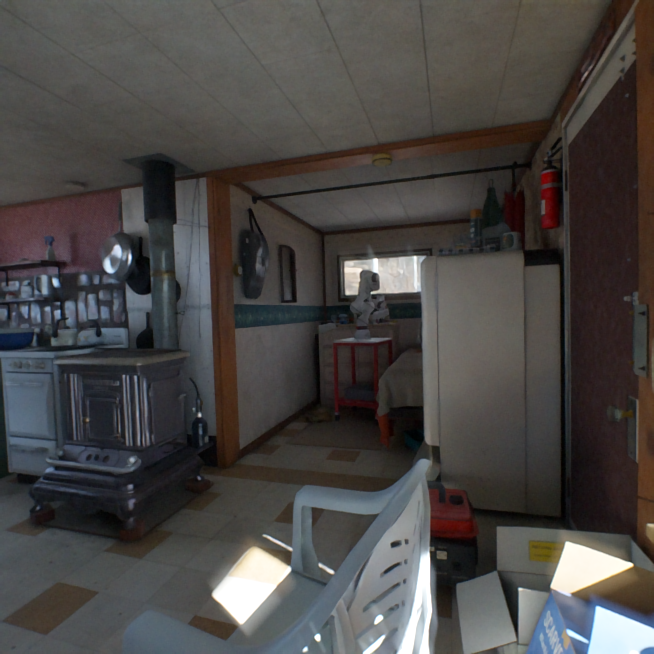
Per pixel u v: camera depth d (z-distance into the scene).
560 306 2.062
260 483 2.589
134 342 3.050
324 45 1.498
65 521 2.129
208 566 1.738
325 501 1.021
